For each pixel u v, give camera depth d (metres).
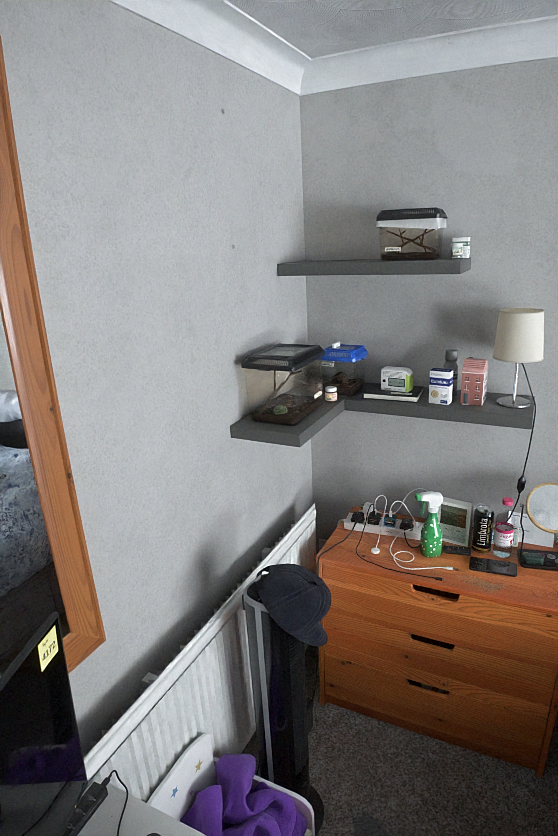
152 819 0.946
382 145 1.703
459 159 1.614
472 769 1.730
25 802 0.745
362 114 1.700
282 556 1.791
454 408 1.641
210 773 1.417
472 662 1.665
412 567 1.726
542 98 1.463
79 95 0.963
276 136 1.659
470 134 1.578
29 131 0.879
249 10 1.263
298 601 1.267
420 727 1.872
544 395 1.714
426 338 1.835
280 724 1.398
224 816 1.272
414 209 1.557
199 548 1.503
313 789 1.683
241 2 1.216
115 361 1.131
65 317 0.999
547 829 1.514
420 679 1.780
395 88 1.630
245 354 1.627
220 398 1.524
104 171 1.043
